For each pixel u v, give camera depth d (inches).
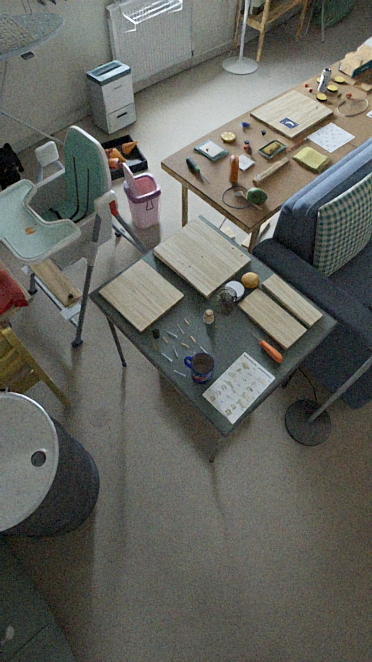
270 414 81.52
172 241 65.55
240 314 60.26
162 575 67.21
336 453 77.58
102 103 115.85
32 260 63.51
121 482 75.00
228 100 137.11
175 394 83.60
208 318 58.59
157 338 58.06
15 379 66.41
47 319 92.64
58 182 75.93
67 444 57.00
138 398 83.14
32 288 94.69
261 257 71.36
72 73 117.83
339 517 71.67
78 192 74.69
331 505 72.78
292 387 84.40
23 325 91.85
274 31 165.22
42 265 83.45
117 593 65.69
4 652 46.21
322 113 84.15
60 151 122.93
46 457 49.70
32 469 49.19
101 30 115.13
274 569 67.54
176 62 138.90
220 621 63.61
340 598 65.14
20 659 47.93
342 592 65.56
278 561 68.19
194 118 131.28
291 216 67.23
